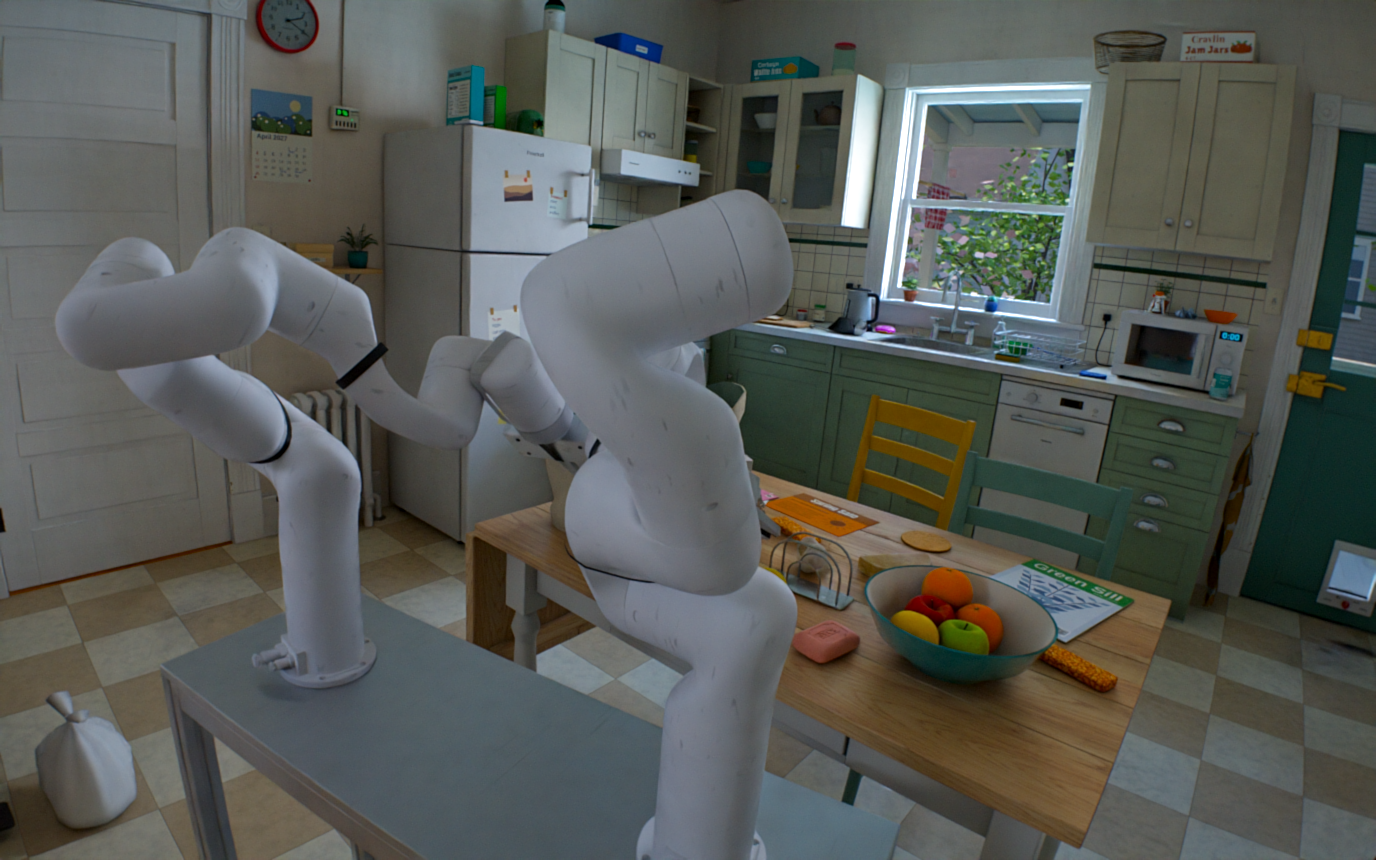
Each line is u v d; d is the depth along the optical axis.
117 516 2.516
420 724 0.834
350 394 0.770
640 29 3.919
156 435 2.571
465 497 2.897
